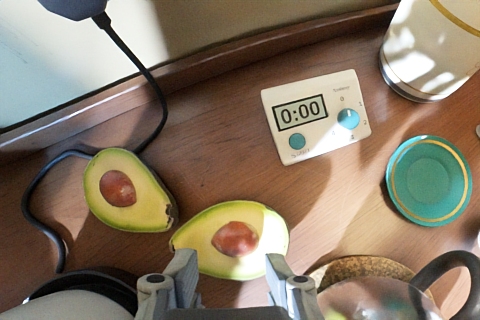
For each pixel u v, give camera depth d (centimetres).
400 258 19.5
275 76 23.7
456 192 26.0
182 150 14.0
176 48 15.2
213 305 8.3
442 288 19.1
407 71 26.6
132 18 9.3
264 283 12.2
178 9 13.0
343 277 15.5
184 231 9.0
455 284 19.9
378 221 20.9
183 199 12.0
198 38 16.9
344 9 31.1
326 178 21.0
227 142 17.3
